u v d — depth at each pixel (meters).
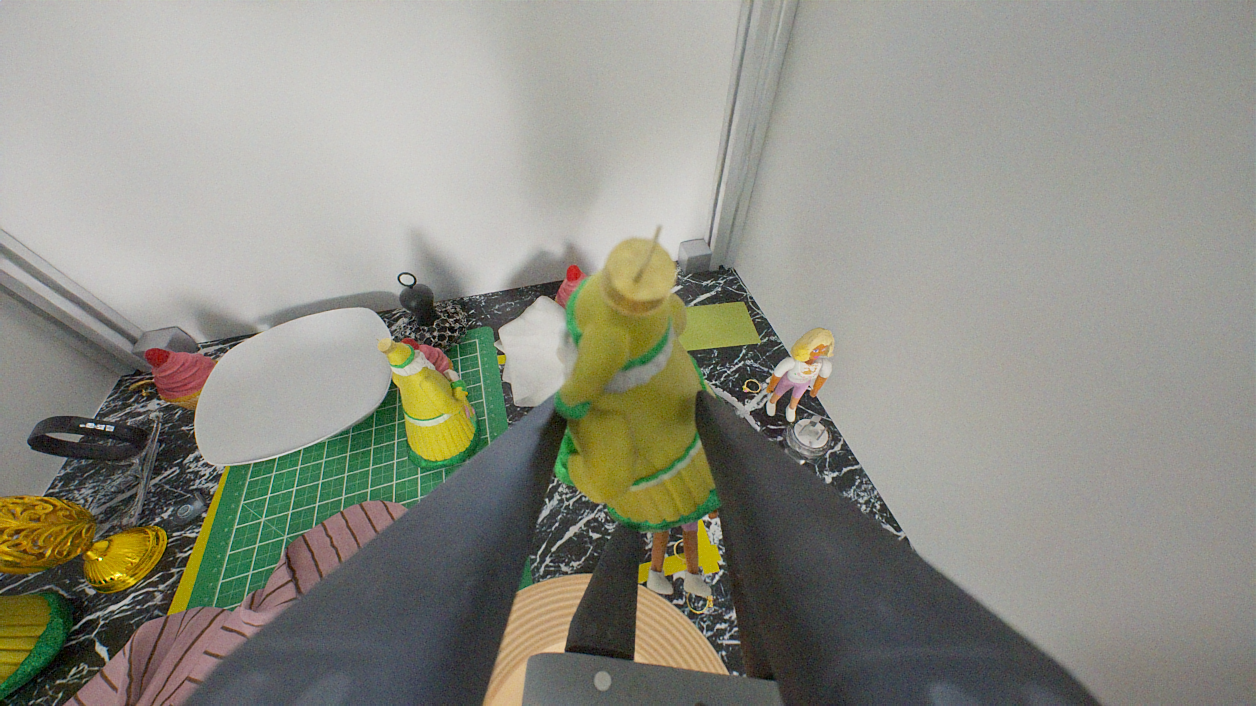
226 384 0.486
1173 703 0.219
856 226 0.373
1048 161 0.226
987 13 0.241
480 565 0.062
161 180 0.414
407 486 0.429
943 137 0.280
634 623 0.171
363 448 0.457
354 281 0.551
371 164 0.447
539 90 0.430
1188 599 0.206
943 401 0.321
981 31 0.246
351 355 0.535
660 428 0.123
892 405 0.373
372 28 0.364
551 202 0.529
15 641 0.328
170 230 0.451
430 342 0.514
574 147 0.483
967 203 0.273
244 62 0.362
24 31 0.320
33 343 0.453
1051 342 0.242
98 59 0.340
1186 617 0.208
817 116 0.395
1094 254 0.215
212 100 0.376
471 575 0.059
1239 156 0.165
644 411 0.113
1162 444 0.204
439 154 0.455
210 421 0.450
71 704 0.324
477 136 0.450
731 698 0.139
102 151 0.386
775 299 0.536
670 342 0.094
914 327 0.334
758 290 0.576
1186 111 0.176
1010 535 0.289
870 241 0.361
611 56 0.422
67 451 0.422
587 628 0.163
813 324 0.466
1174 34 0.175
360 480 0.434
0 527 0.300
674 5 0.401
